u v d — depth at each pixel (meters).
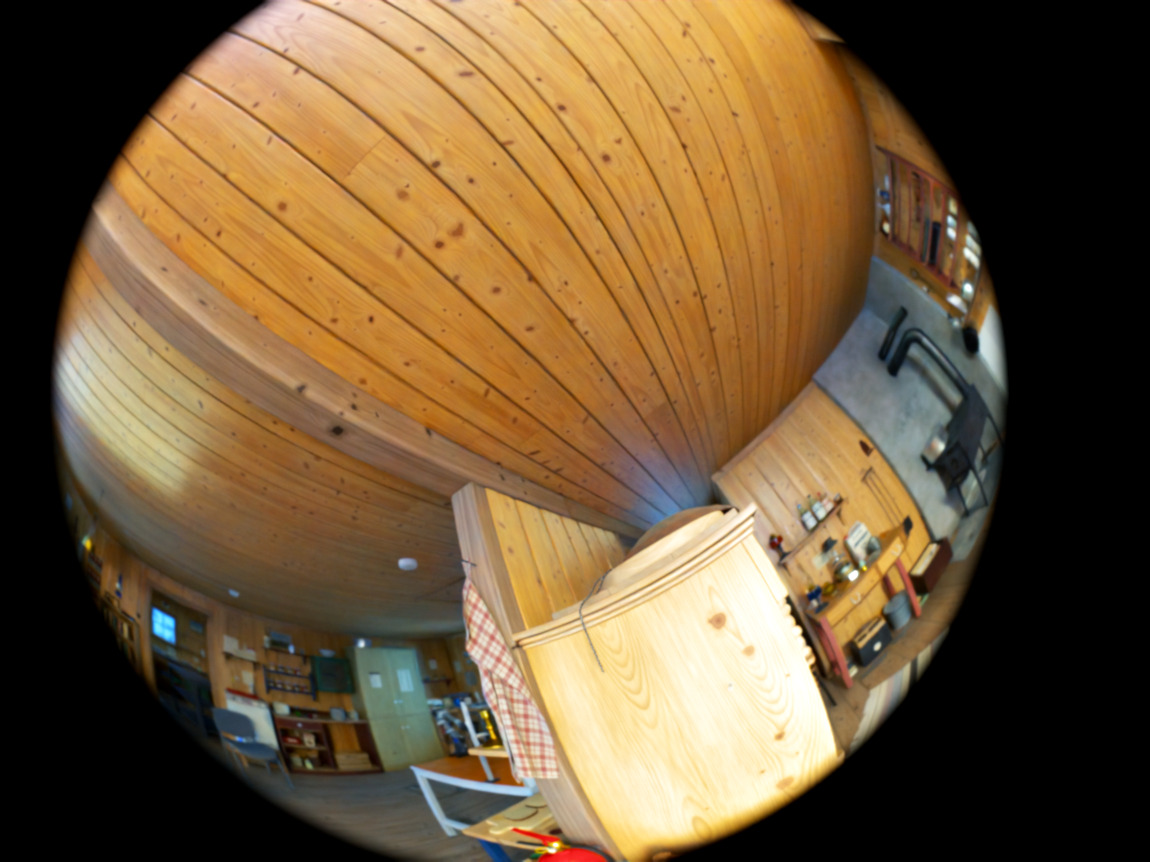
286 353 0.556
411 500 1.128
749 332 1.106
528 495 1.147
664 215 0.667
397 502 1.112
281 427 0.721
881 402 1.214
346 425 0.641
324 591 1.615
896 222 0.595
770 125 0.459
